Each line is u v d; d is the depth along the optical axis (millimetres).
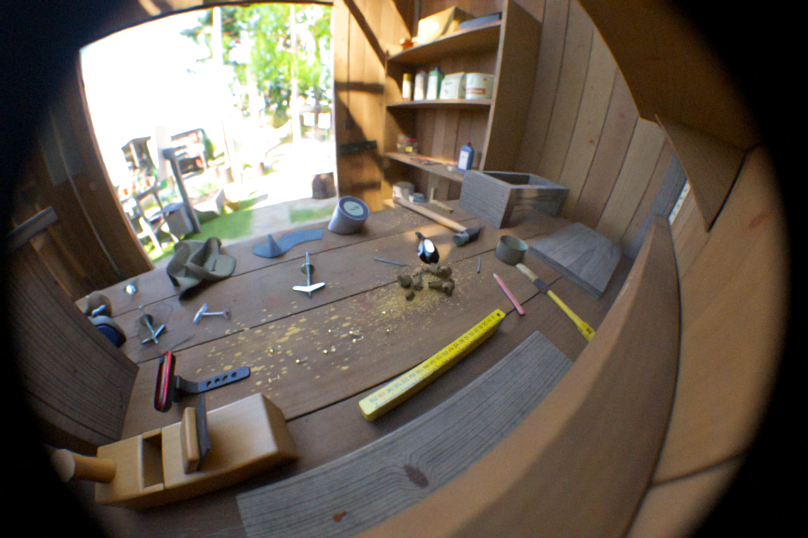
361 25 922
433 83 984
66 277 555
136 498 61
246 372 231
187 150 5750
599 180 615
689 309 81
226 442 127
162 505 87
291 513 109
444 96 951
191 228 2196
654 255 161
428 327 317
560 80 569
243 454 123
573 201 741
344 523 109
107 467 60
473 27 560
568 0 339
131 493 60
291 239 492
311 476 136
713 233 84
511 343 297
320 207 2921
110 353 149
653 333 77
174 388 170
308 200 3152
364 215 505
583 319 334
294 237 500
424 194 1672
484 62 807
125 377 163
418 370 228
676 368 58
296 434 189
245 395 212
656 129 360
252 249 459
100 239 717
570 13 371
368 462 152
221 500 117
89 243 701
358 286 380
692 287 91
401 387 211
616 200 580
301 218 2598
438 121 1265
